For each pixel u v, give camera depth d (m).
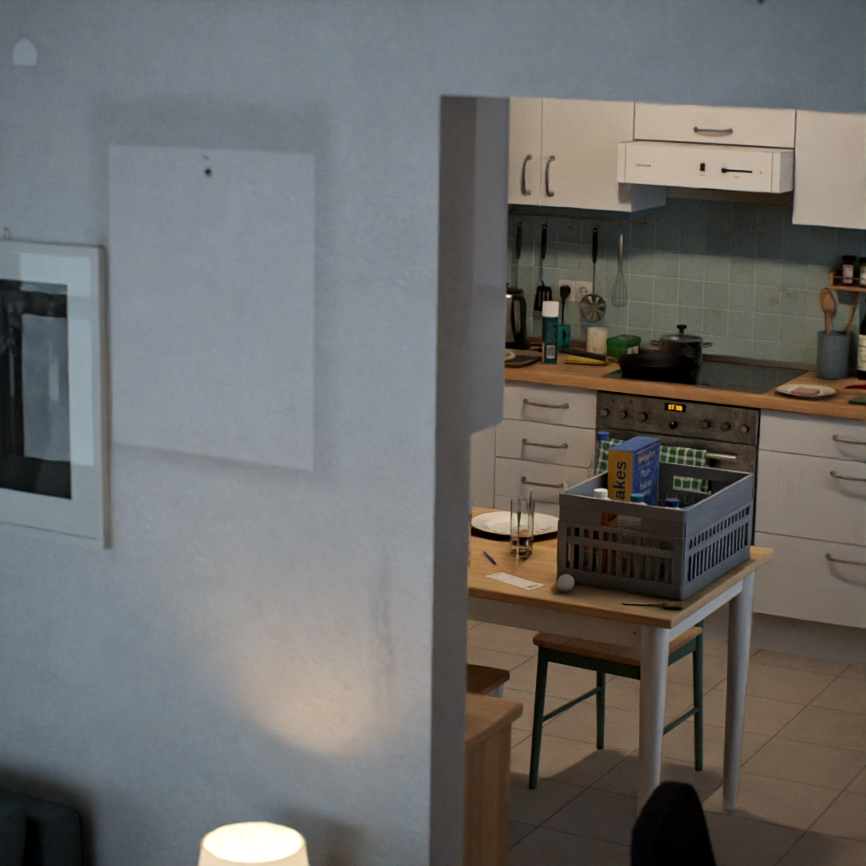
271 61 3.135
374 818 3.296
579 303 7.700
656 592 5.005
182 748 3.464
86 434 3.428
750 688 6.616
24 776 3.659
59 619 3.548
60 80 3.340
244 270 3.228
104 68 3.292
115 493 3.435
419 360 3.102
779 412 6.776
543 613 5.056
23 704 3.627
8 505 3.542
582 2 2.869
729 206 7.340
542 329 7.300
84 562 3.496
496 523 5.685
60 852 3.490
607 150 7.174
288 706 3.339
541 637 5.647
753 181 6.786
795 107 2.745
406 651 3.207
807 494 6.779
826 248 7.191
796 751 6.047
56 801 3.631
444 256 3.075
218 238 3.241
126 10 3.251
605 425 7.073
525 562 5.312
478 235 3.399
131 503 3.422
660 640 4.895
